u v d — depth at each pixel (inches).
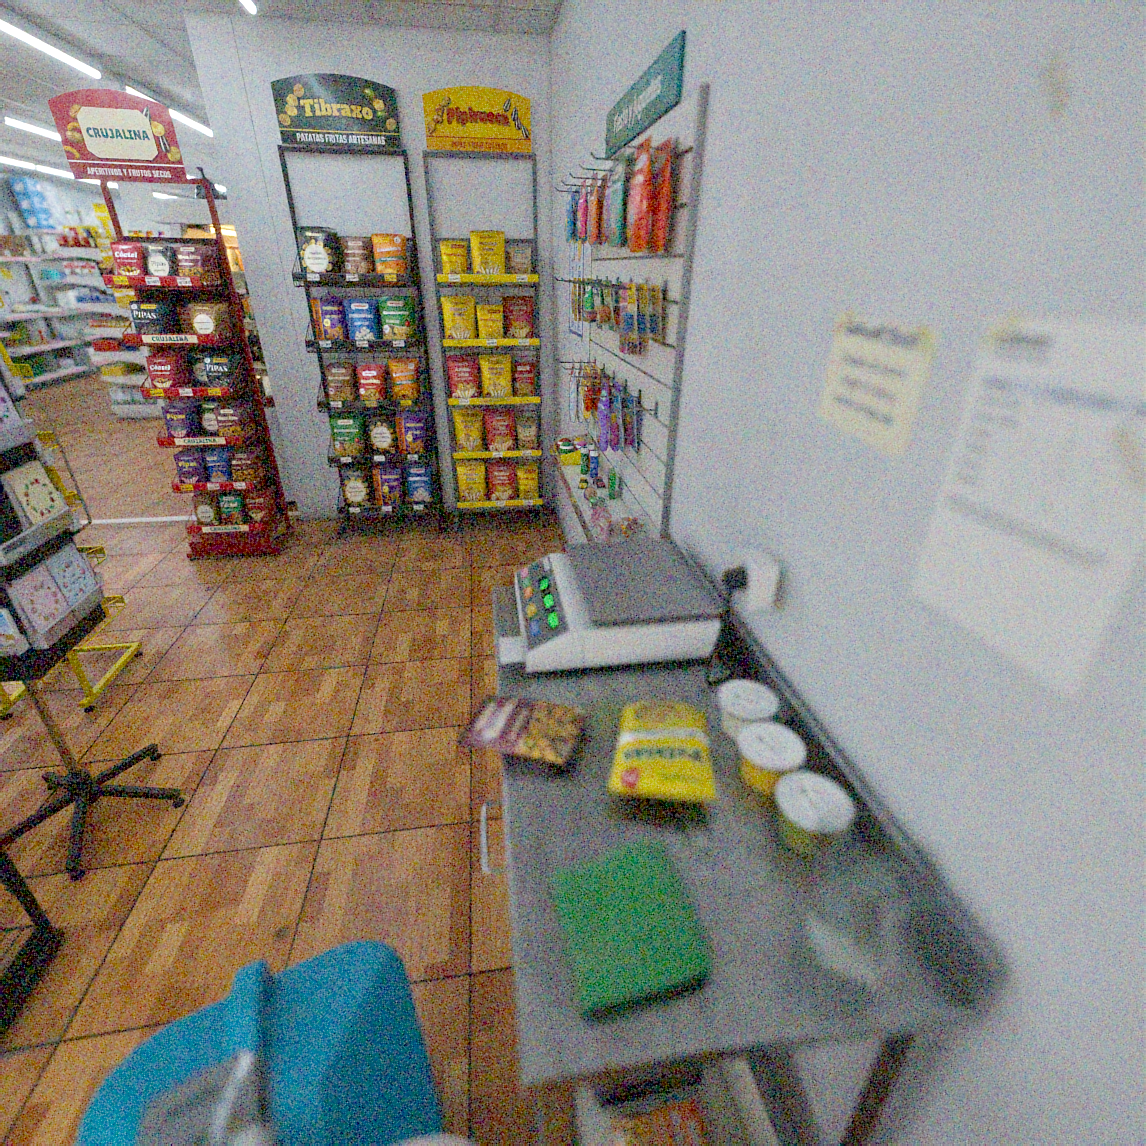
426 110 124.29
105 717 91.19
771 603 39.13
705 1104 42.34
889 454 28.77
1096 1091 21.02
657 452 64.06
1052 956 22.16
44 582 60.09
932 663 26.85
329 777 80.25
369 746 85.36
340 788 78.56
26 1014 55.81
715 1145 40.48
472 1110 49.11
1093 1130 21.27
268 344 141.35
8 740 87.04
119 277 112.65
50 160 293.55
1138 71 17.79
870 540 30.56
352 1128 28.54
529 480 155.64
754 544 43.73
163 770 81.60
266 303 137.55
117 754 84.35
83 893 66.03
